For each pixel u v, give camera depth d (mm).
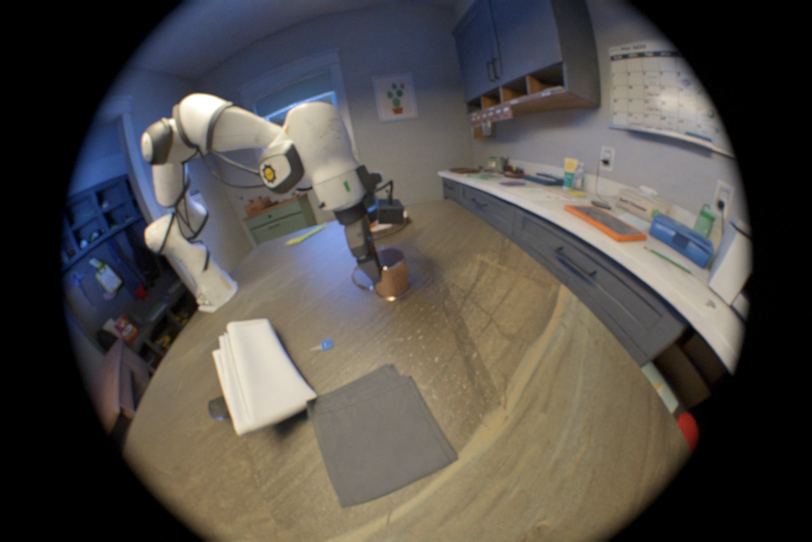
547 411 151
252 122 221
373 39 957
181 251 311
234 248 1655
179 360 239
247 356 209
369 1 609
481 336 283
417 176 1918
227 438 128
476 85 865
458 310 342
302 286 487
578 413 128
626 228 271
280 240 907
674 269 133
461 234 610
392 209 290
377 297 409
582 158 616
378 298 406
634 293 219
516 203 604
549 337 243
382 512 83
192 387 188
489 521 58
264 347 249
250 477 89
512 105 702
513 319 296
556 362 204
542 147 870
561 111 601
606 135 421
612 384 132
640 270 188
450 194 1381
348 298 419
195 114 127
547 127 756
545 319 275
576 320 250
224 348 211
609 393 125
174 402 137
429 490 105
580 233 348
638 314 204
